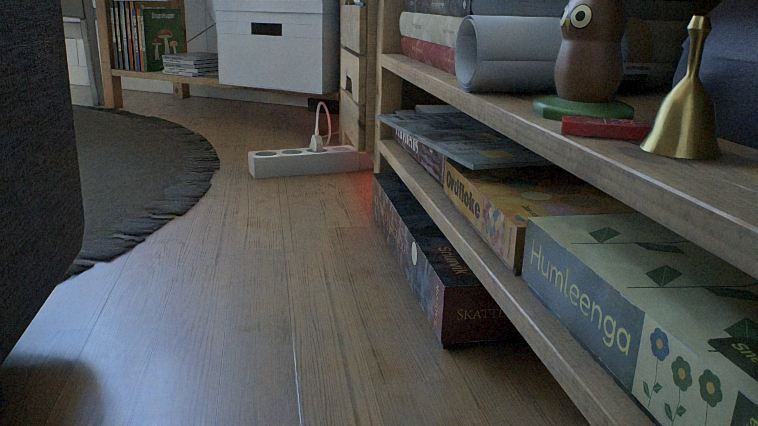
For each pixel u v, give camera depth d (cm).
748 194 27.4
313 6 141.1
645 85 57.9
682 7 65.4
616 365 35.9
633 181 31.0
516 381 58.2
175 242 89.2
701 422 28.8
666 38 56.6
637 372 33.8
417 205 84.9
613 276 37.4
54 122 55.8
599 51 42.1
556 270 43.0
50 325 65.9
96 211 100.0
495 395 56.1
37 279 50.6
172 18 186.1
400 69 83.1
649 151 34.7
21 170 47.6
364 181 121.5
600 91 42.8
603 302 37.1
